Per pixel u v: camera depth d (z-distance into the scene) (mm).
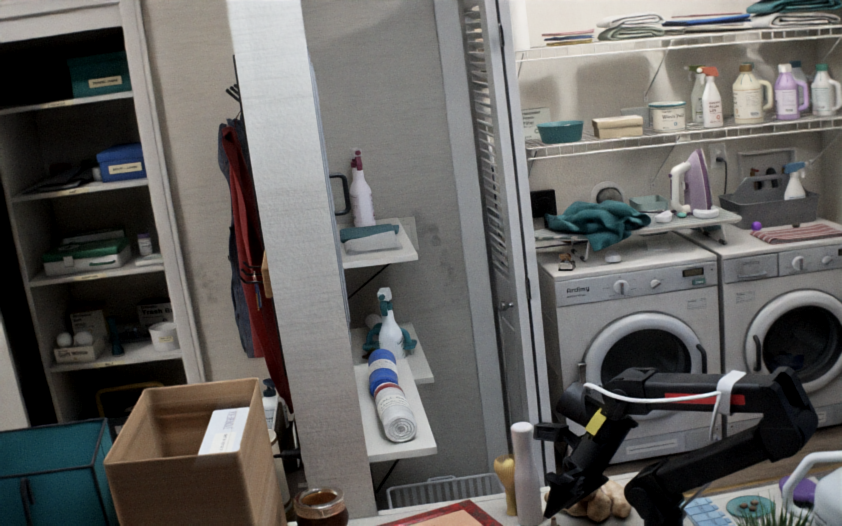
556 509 1538
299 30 1562
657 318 3619
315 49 2978
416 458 3341
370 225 2961
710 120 3907
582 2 4076
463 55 3020
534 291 2922
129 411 3691
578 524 1674
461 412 3319
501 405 3312
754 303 3698
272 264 1648
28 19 2863
